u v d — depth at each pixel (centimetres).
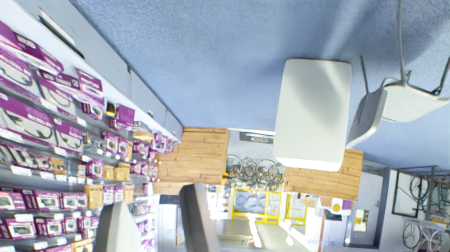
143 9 106.8
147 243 343.8
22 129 118.0
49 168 128.1
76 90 132.6
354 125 118.4
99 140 169.2
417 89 91.4
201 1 97.3
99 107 164.2
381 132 296.1
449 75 126.5
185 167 356.6
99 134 184.9
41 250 125.9
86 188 164.2
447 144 269.8
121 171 219.0
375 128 99.1
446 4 87.5
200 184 7.1
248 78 180.6
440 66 120.1
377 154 432.0
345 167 425.7
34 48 110.5
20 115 118.0
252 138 424.1
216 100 234.7
